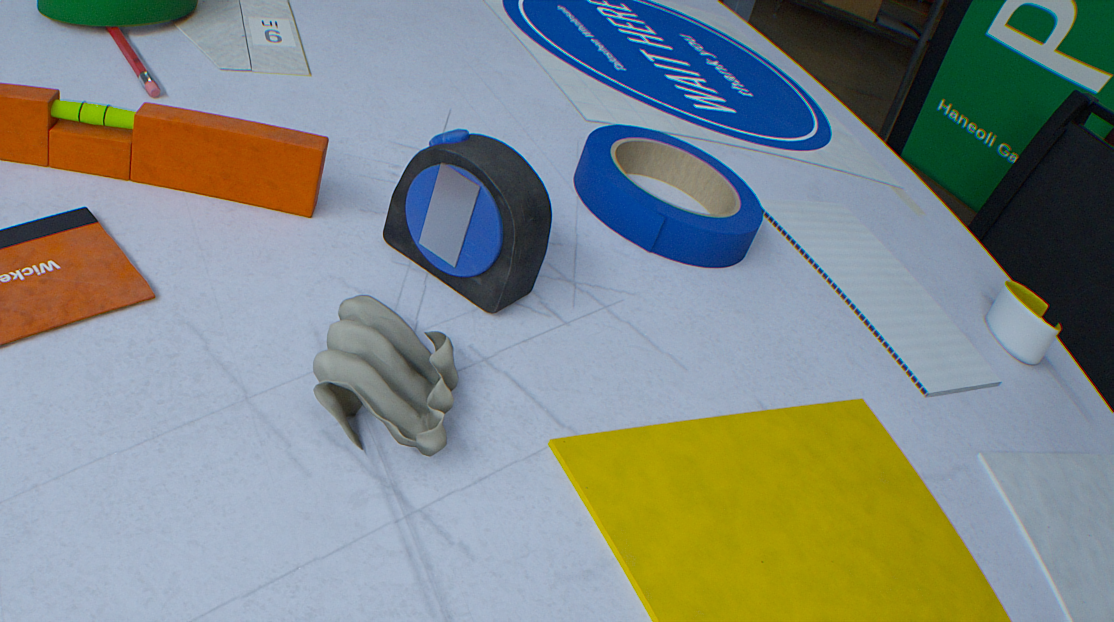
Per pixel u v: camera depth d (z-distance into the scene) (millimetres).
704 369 449
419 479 377
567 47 674
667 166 553
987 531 421
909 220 629
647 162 554
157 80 545
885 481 421
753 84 721
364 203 487
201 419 379
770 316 491
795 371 464
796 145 653
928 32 1731
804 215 571
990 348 538
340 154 515
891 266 559
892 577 383
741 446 415
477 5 705
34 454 357
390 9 667
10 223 440
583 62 660
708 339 465
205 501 355
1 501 343
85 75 540
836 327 500
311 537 353
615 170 507
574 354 438
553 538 369
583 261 487
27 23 584
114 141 455
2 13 593
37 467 354
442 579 350
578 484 384
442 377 398
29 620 316
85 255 423
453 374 400
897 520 406
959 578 391
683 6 833
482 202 407
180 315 414
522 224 409
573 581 358
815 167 639
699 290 491
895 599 376
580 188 525
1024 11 1561
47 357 389
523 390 417
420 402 393
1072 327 1470
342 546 352
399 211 448
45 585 325
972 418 479
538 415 409
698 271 503
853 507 405
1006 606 391
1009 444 473
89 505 347
